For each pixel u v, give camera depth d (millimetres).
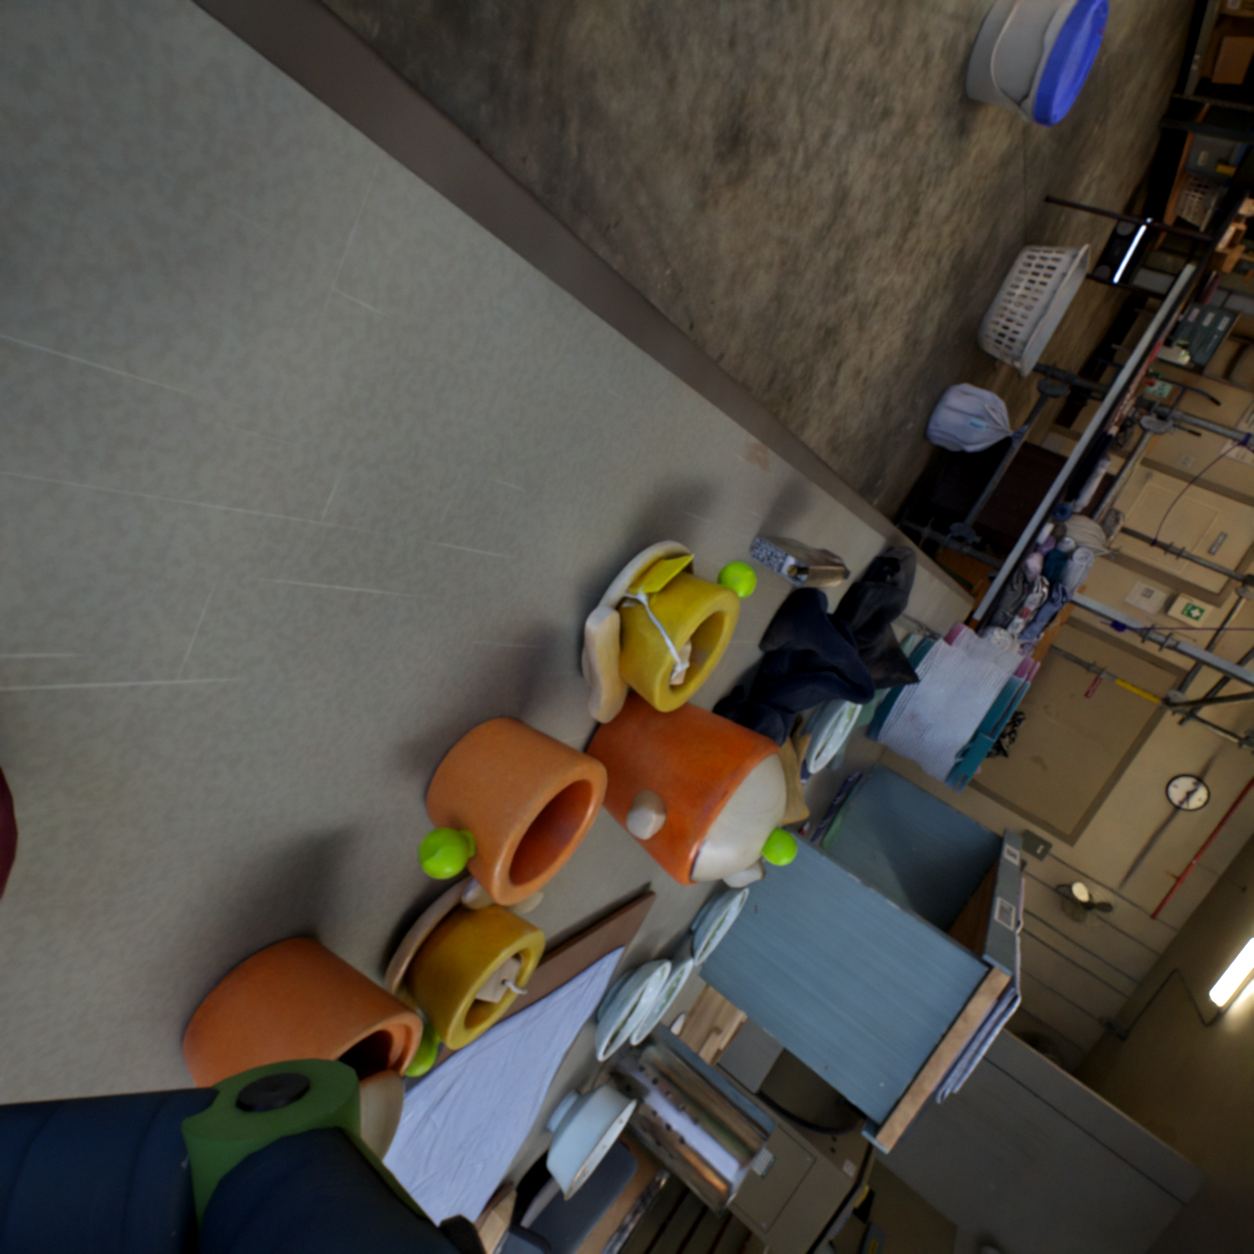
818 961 931
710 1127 755
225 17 113
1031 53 2187
